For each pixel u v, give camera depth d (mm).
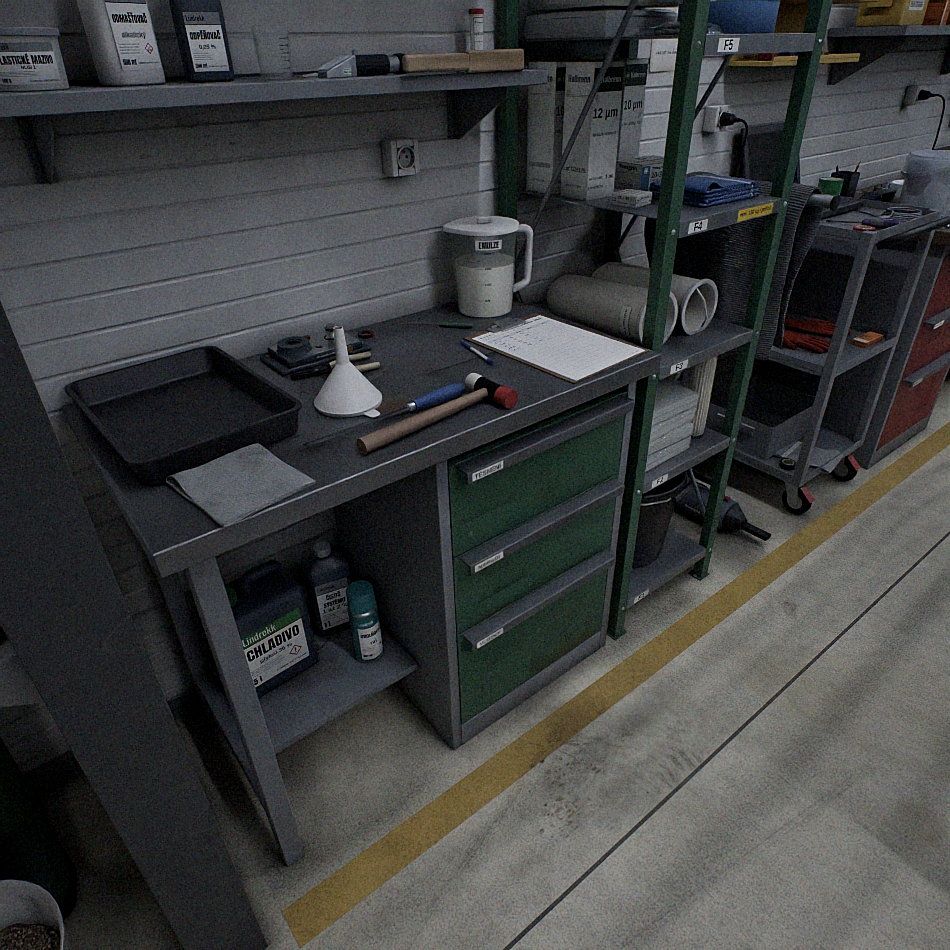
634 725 1617
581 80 1366
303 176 1301
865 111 2496
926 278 2176
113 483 979
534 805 1451
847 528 2253
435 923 1259
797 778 1493
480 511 1264
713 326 1643
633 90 1554
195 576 934
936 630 1858
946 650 1797
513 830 1406
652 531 1840
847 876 1317
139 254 1179
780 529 2255
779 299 1660
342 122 1305
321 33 1216
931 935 1227
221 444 1004
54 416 1202
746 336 1613
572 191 1488
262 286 1341
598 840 1385
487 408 1161
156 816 929
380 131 1360
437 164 1472
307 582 1517
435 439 1072
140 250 1179
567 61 1413
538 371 1289
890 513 2320
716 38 1131
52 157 962
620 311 1503
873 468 2565
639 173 1516
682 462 1681
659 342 1397
